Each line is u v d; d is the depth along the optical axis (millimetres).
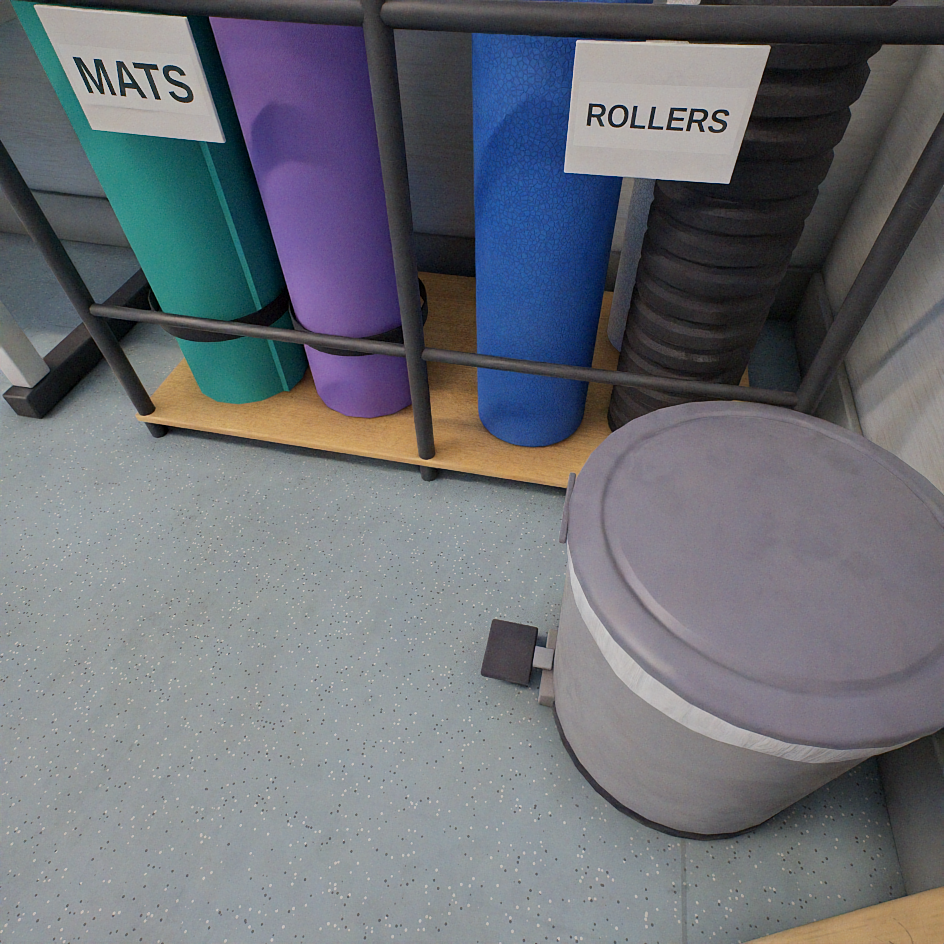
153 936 493
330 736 587
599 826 535
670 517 384
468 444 778
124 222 662
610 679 401
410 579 698
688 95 416
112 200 646
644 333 657
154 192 621
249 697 613
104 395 913
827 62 438
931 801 487
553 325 632
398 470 807
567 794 551
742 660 330
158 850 531
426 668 629
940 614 345
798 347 945
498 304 633
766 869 515
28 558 727
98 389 921
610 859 520
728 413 459
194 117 502
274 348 791
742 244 542
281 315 776
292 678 625
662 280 597
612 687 405
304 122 542
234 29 505
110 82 497
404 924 494
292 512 764
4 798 561
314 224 612
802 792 420
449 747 579
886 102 779
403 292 584
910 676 327
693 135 432
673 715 358
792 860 519
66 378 907
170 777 567
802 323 945
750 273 565
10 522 762
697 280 572
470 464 756
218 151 622
